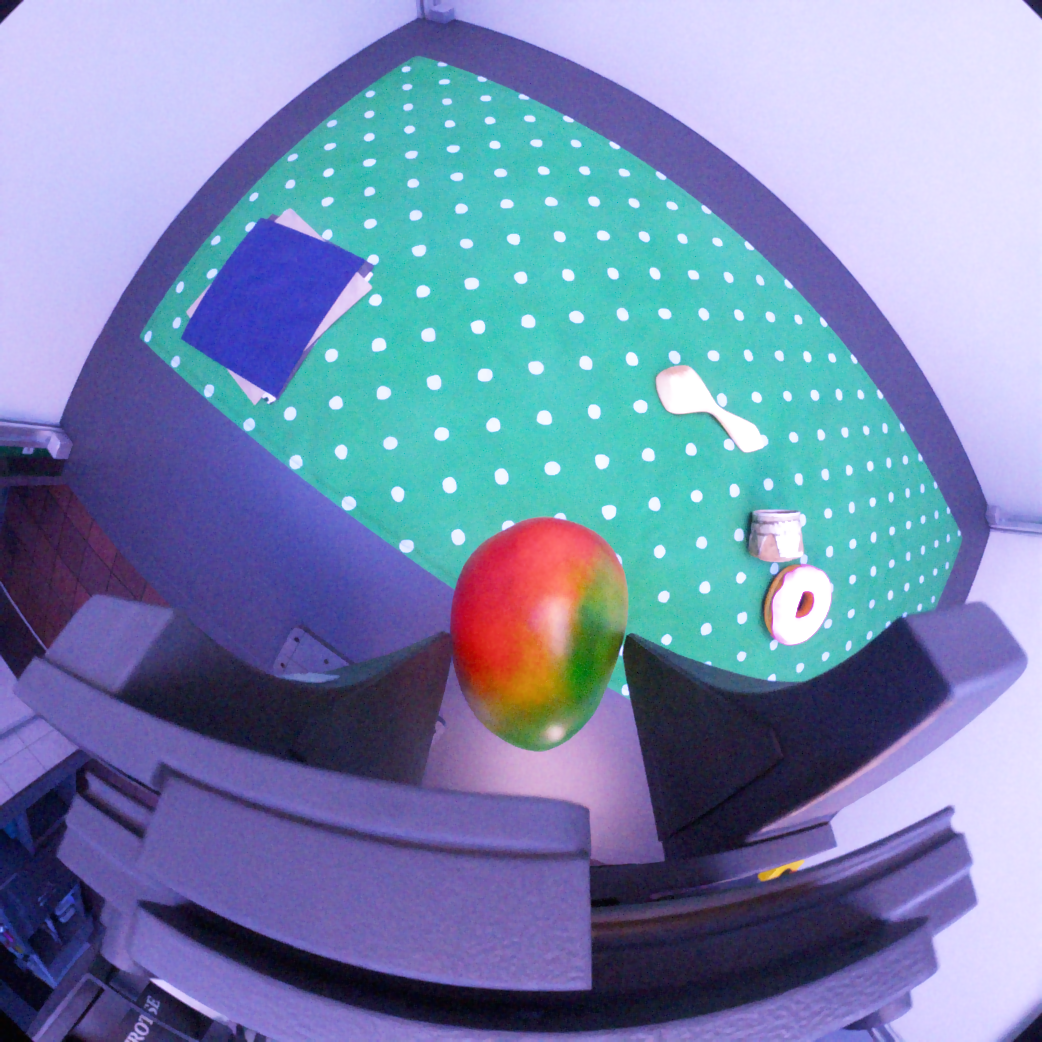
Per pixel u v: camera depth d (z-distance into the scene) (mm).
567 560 128
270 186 333
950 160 162
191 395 349
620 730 424
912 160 201
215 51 170
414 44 325
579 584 124
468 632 132
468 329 374
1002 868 157
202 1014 58
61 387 301
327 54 287
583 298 382
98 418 333
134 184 229
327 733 56
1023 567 384
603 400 392
